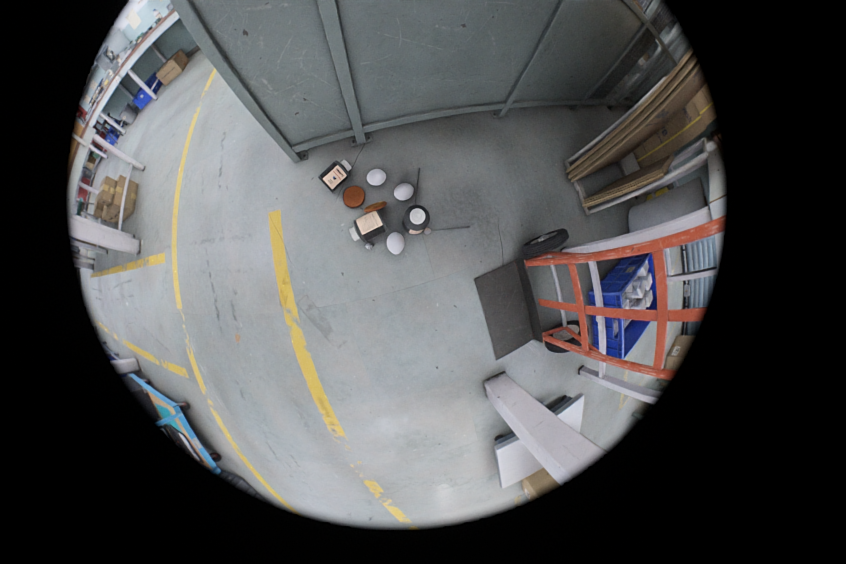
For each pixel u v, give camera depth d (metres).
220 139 0.919
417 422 0.497
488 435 0.440
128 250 0.546
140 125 1.108
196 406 0.365
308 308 0.662
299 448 0.397
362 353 0.611
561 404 0.421
